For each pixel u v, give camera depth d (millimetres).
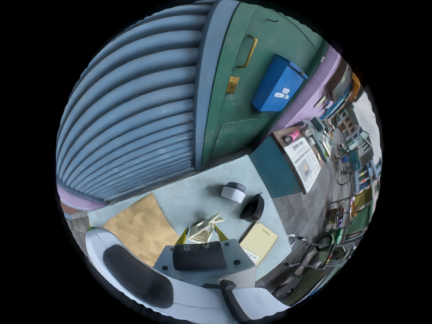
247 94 442
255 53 215
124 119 267
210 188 313
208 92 322
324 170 1742
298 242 907
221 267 53
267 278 613
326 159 557
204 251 65
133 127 316
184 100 361
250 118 675
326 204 1316
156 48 109
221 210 291
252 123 742
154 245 187
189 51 170
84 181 251
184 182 304
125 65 97
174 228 240
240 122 663
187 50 165
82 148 153
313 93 381
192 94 337
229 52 181
